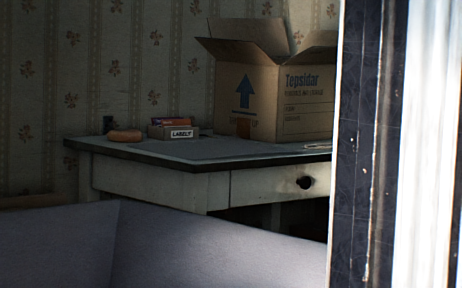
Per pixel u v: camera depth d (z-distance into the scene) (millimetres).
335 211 1563
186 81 3413
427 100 1434
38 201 3068
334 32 3495
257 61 3198
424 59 1438
